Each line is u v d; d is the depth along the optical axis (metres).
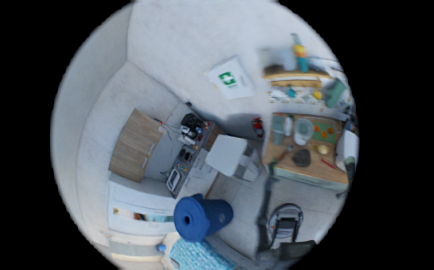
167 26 0.329
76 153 0.430
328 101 0.184
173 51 0.631
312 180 0.397
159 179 1.589
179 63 0.788
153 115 1.402
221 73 0.613
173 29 0.367
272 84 0.536
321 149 0.292
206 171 1.606
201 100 1.369
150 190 1.109
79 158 0.487
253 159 0.884
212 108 1.449
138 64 0.920
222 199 1.469
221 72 0.604
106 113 0.853
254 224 0.889
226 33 0.337
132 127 0.971
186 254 0.702
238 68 0.500
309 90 0.320
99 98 0.700
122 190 0.751
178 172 1.464
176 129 1.711
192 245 0.818
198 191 1.554
